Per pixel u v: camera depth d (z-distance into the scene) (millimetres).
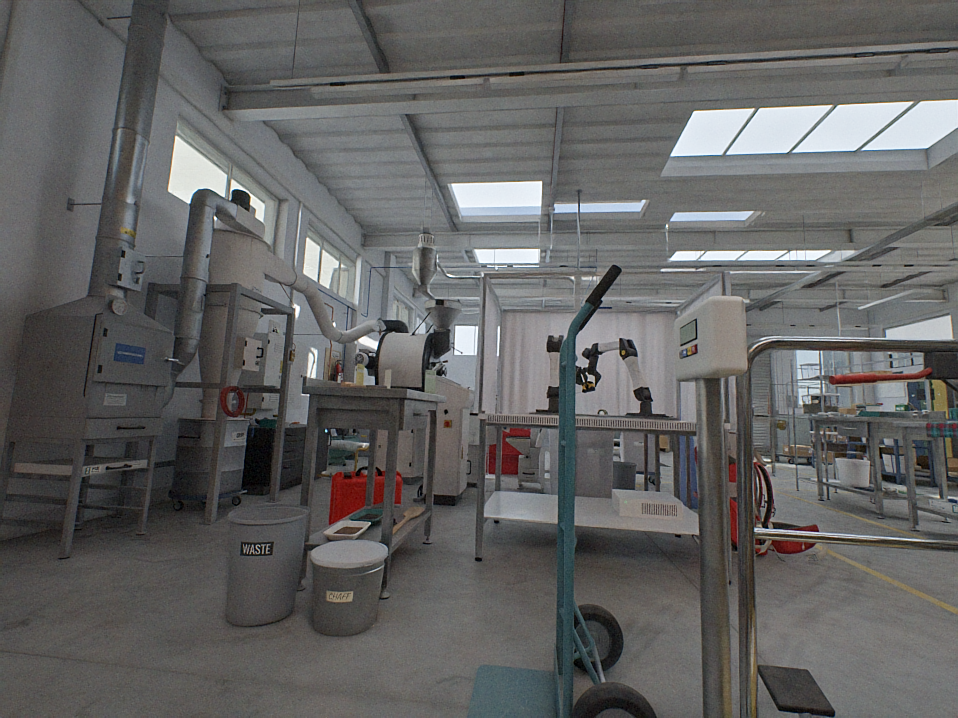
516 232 7073
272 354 4377
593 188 5763
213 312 3333
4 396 2440
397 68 3862
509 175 5527
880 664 1519
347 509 2877
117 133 2679
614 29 3385
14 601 1735
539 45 3601
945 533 3475
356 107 3913
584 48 3614
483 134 4729
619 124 4493
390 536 1928
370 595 1621
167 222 3487
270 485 3922
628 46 3577
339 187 6067
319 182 5882
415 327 10743
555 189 5699
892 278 8792
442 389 3911
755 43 3489
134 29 2769
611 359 3343
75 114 2778
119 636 1510
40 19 2573
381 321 5133
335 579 1568
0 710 1136
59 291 2709
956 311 8852
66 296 2750
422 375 4799
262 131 4653
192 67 3701
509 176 5549
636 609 1880
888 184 5461
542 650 1525
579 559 2505
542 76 2873
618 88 3677
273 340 4388
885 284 9233
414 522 2397
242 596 1616
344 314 6746
